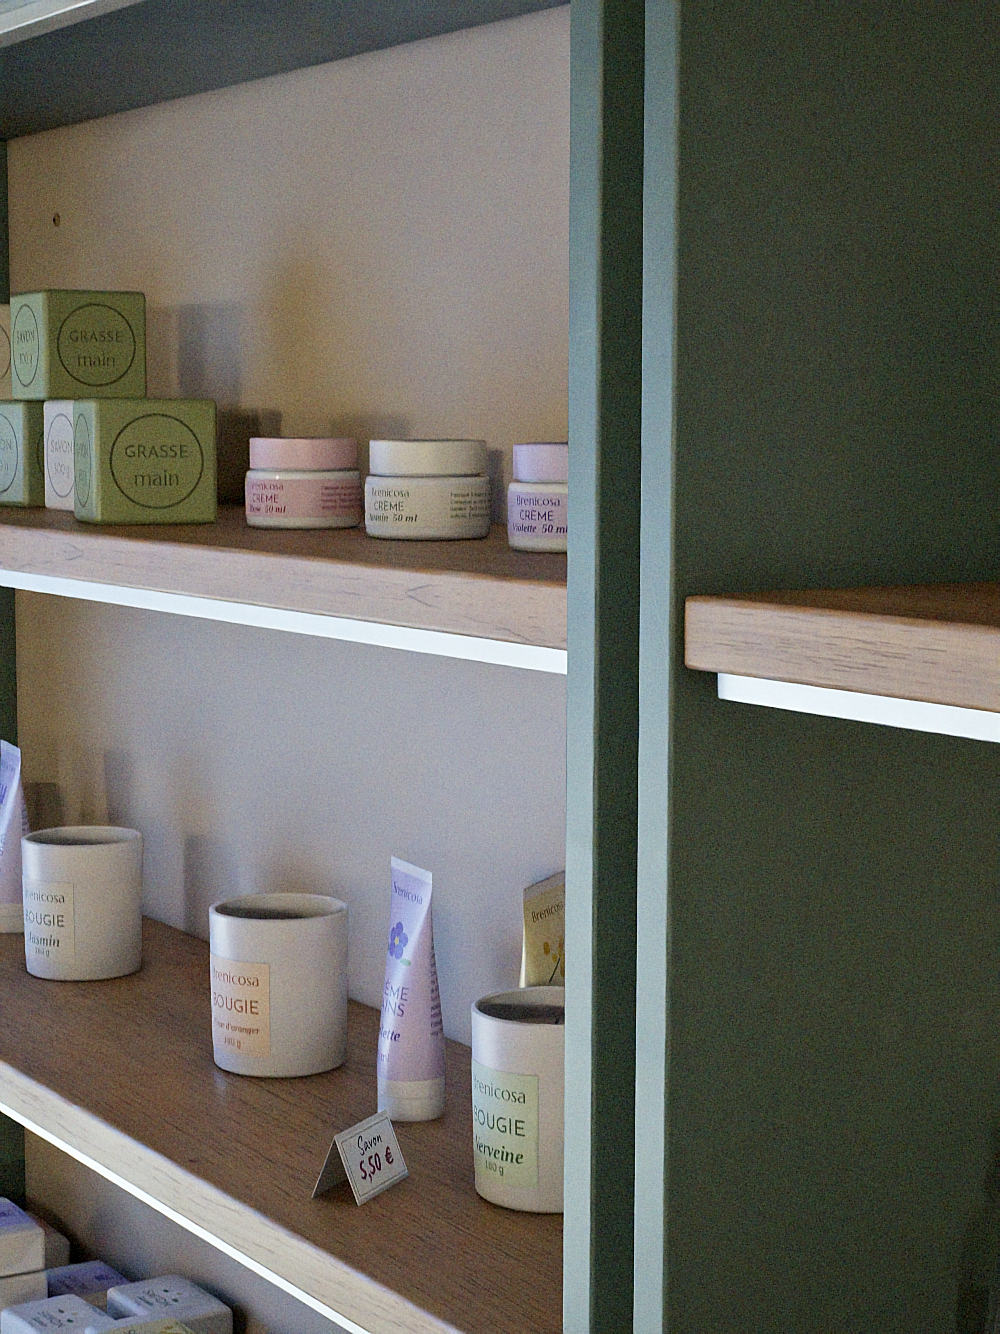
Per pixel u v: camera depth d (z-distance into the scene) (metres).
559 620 0.914
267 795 1.658
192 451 1.372
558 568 0.991
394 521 1.204
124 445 1.359
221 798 1.717
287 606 1.094
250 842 1.683
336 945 1.392
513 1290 1.050
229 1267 1.747
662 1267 0.875
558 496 1.091
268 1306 1.699
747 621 0.821
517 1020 1.208
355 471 1.330
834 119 0.869
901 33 0.882
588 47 0.872
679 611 0.851
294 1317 1.667
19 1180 2.064
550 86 1.334
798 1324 0.910
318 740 1.594
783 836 0.885
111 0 1.249
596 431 0.881
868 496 0.893
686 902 0.864
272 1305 1.693
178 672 1.765
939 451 0.910
